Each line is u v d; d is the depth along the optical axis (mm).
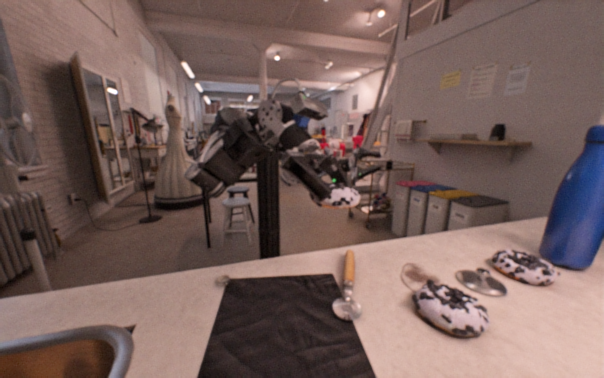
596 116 1412
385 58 7977
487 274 363
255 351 257
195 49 8288
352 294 351
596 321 302
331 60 9469
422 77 2631
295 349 260
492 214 1804
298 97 363
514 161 1834
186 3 5341
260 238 877
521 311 318
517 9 1745
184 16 5896
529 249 490
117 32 3976
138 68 4964
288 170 353
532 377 232
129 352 255
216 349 260
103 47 3559
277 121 407
